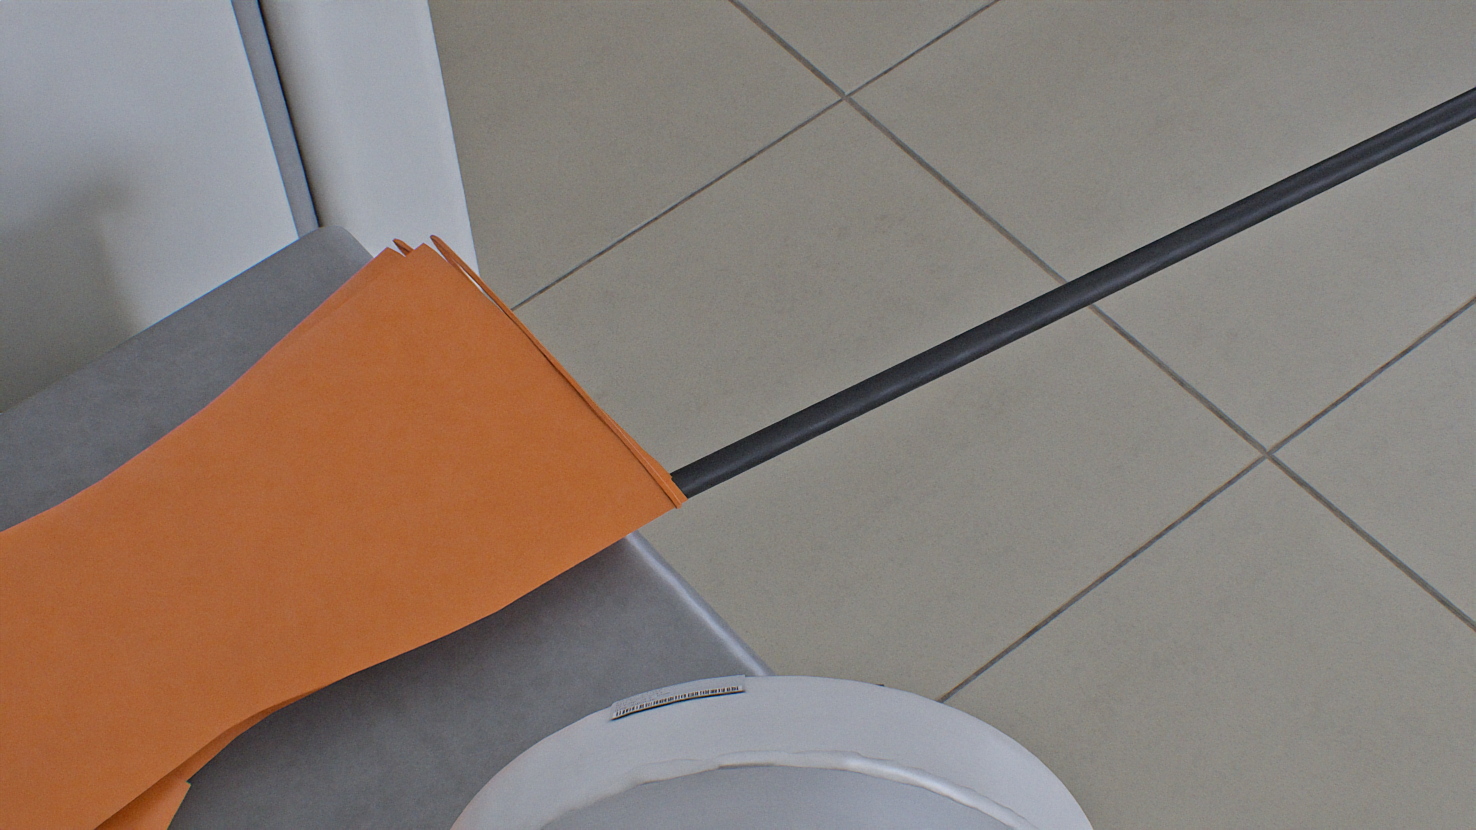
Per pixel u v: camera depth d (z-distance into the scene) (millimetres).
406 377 632
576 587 614
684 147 1897
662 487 612
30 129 683
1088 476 1710
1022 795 250
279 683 584
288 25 726
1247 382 1752
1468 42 1932
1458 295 1791
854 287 1813
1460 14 1950
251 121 738
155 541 606
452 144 811
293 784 585
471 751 589
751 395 1759
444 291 649
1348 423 1729
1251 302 1793
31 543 608
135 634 589
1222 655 1625
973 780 247
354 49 747
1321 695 1606
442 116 796
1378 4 1959
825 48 1953
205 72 712
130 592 597
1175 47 1941
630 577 616
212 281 774
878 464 1721
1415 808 1559
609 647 604
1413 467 1706
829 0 1983
